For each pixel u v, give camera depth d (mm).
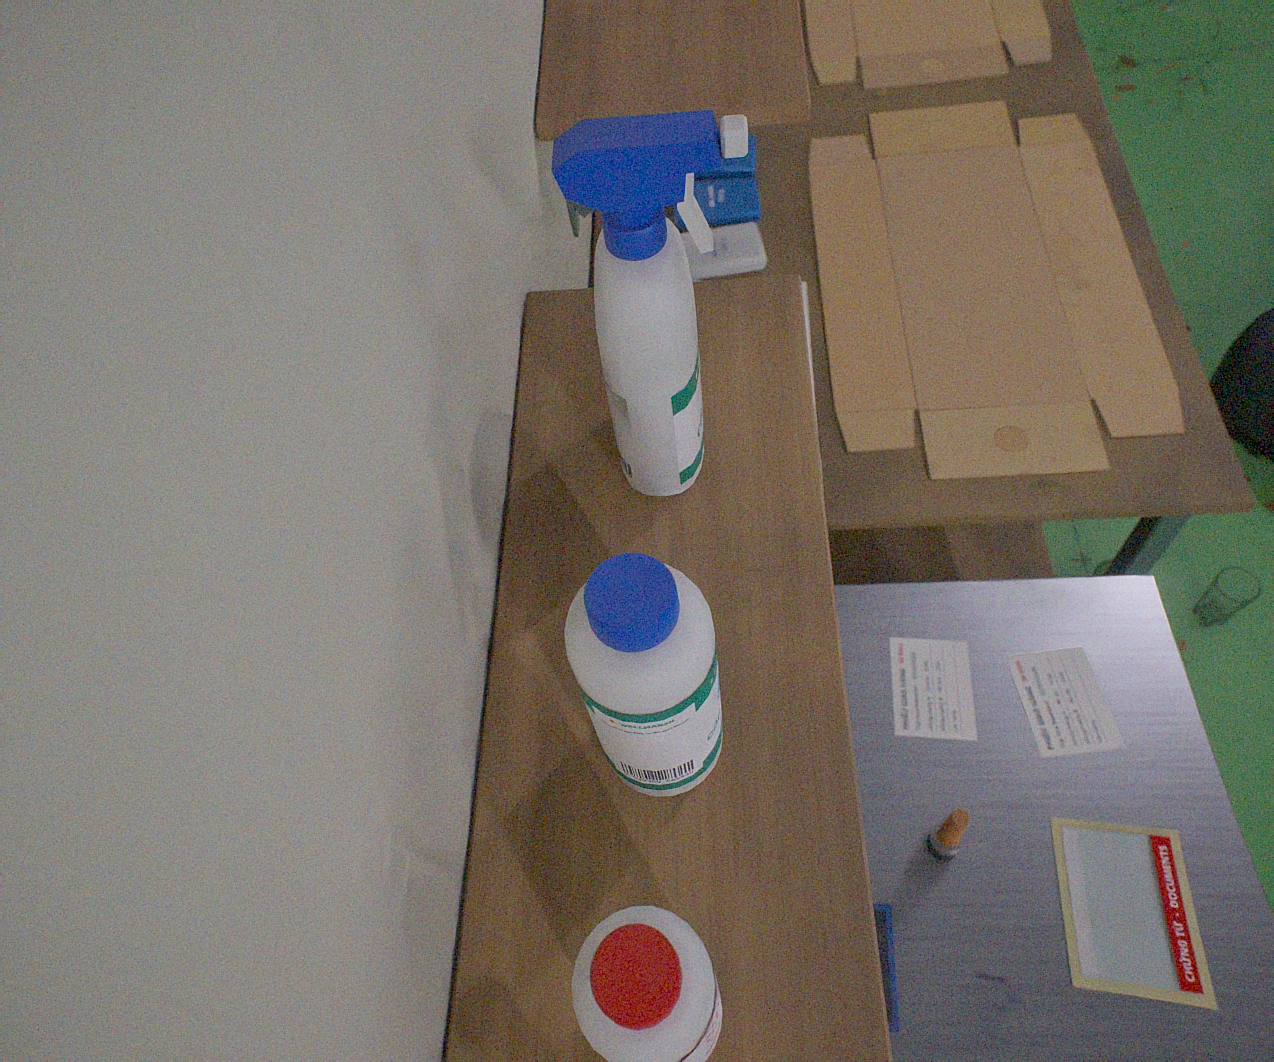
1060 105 1739
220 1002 289
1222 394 2201
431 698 488
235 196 316
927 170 1678
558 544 637
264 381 327
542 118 845
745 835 527
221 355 301
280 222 347
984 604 1243
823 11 1944
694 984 374
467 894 524
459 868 528
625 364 535
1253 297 2504
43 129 233
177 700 270
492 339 654
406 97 498
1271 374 2091
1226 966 1014
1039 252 1553
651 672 406
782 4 901
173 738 268
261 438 323
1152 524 1406
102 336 246
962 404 1408
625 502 650
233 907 297
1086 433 1363
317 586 360
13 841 212
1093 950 1025
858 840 521
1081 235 1564
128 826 248
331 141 397
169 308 275
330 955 363
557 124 844
